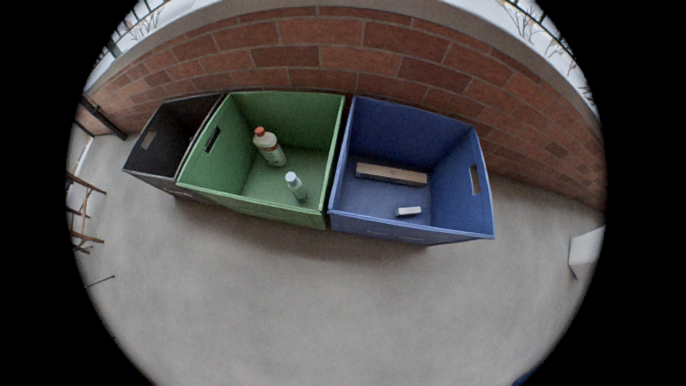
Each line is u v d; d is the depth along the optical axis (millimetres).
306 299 518
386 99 496
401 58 357
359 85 465
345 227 486
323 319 491
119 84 391
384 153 687
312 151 747
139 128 802
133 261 503
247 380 367
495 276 524
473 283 523
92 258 436
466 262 559
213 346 412
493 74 303
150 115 663
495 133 486
